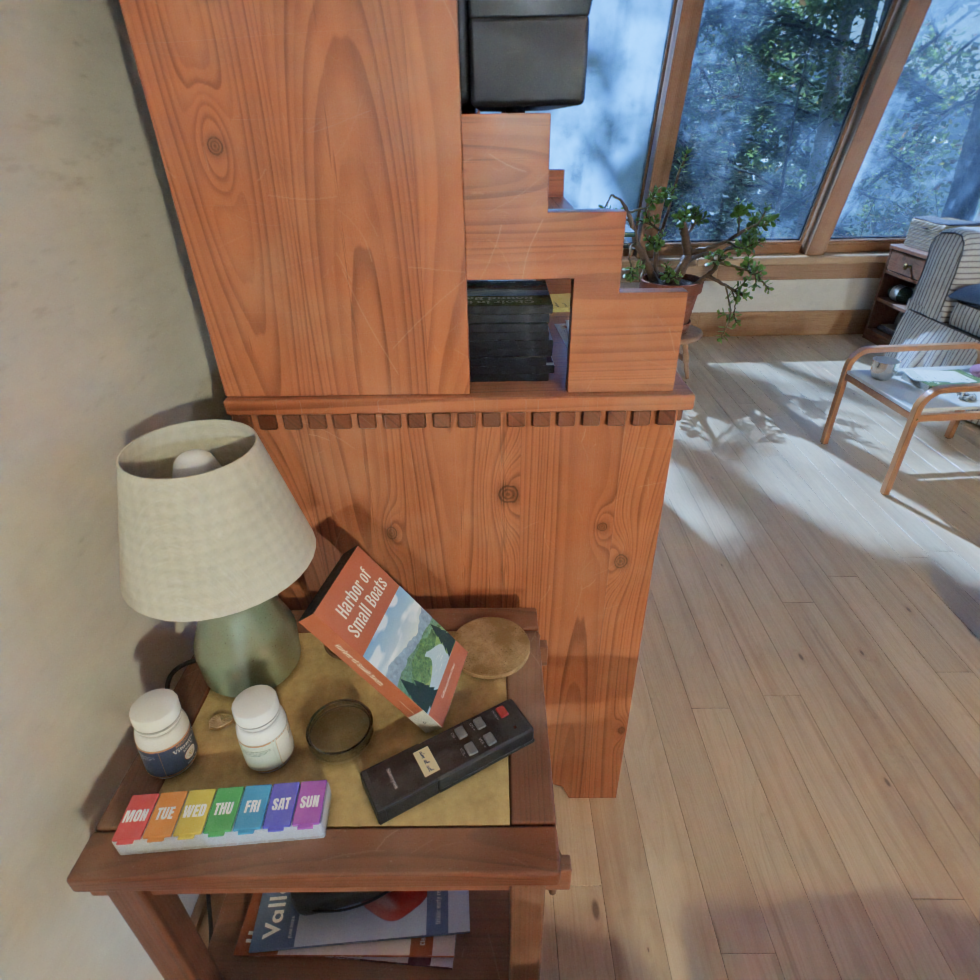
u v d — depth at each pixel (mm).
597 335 673
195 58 543
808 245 3262
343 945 755
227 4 523
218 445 659
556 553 834
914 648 1447
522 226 615
